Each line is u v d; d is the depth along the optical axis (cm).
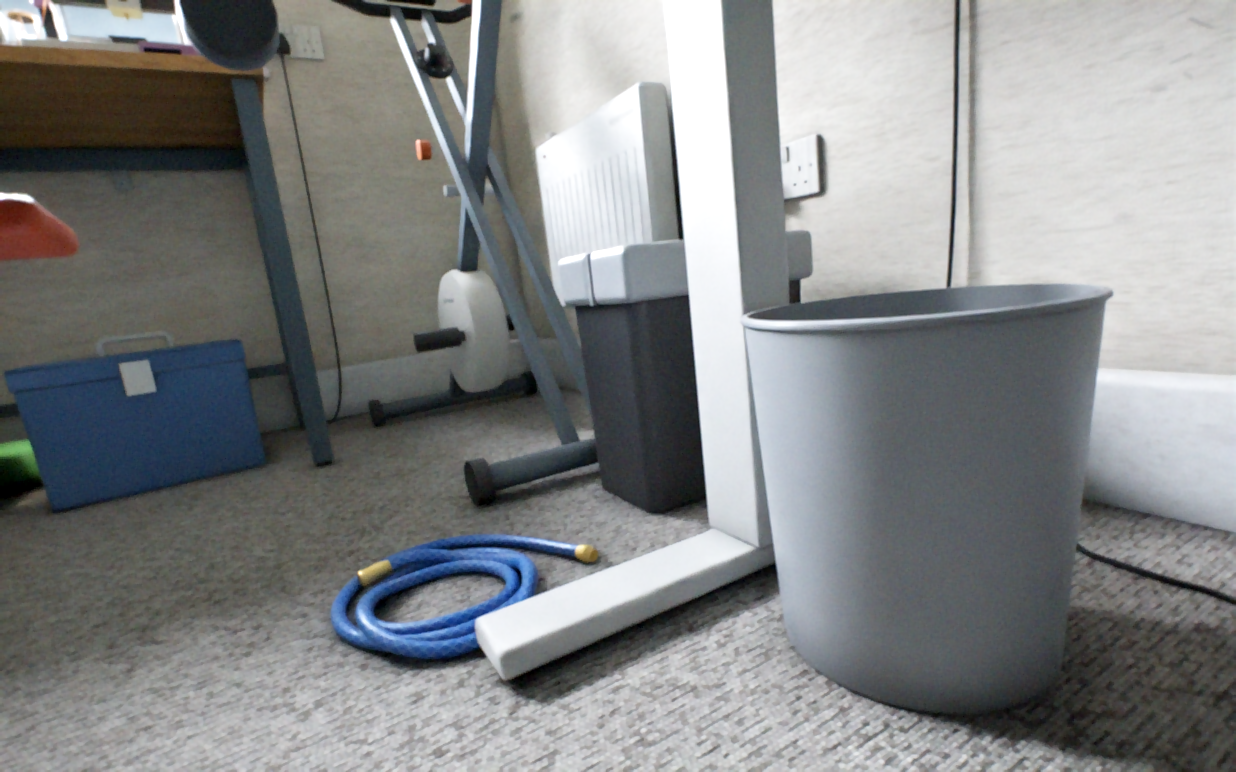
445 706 46.9
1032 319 33.3
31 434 110.5
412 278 187.0
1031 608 38.2
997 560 36.9
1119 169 61.8
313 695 50.1
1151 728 37.3
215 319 163.1
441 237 190.0
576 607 52.5
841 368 37.1
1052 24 64.3
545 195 154.7
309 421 122.6
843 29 85.2
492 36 106.3
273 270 116.6
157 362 119.4
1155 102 58.4
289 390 172.3
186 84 110.8
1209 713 37.9
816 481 40.7
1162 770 34.4
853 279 91.6
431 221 188.0
